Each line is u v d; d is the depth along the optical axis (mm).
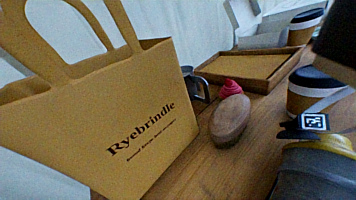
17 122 125
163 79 201
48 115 134
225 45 852
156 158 247
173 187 248
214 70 505
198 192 231
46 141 140
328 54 57
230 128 240
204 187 234
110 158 187
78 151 160
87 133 159
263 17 675
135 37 158
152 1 480
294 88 248
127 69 162
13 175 404
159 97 206
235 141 274
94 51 432
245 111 261
